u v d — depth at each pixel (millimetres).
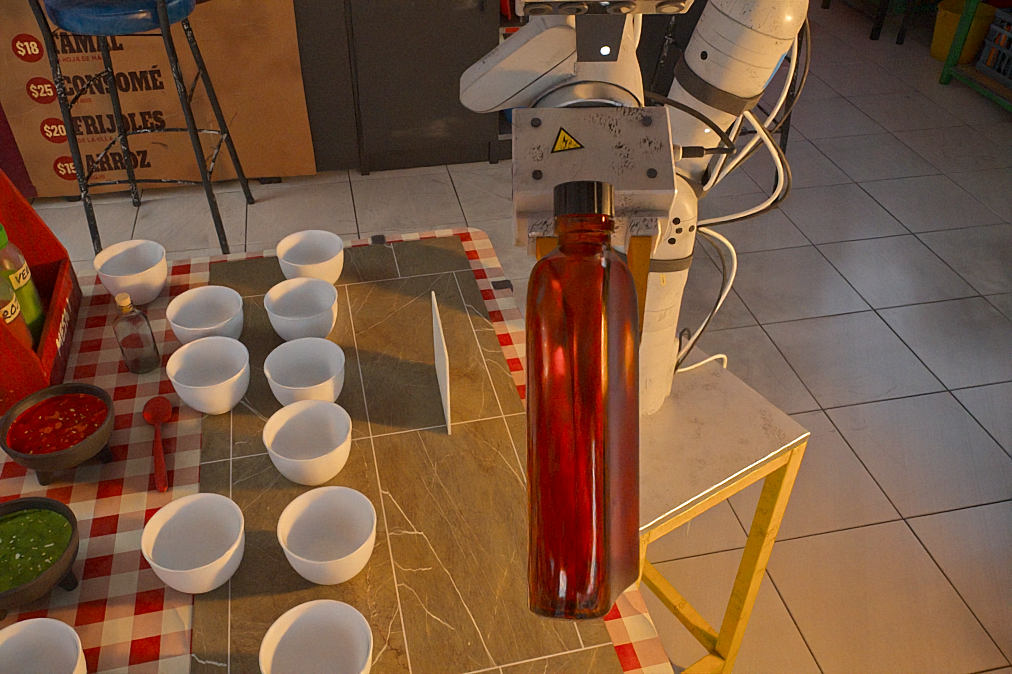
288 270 1110
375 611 771
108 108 2631
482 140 2967
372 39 2675
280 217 2747
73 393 919
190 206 2796
